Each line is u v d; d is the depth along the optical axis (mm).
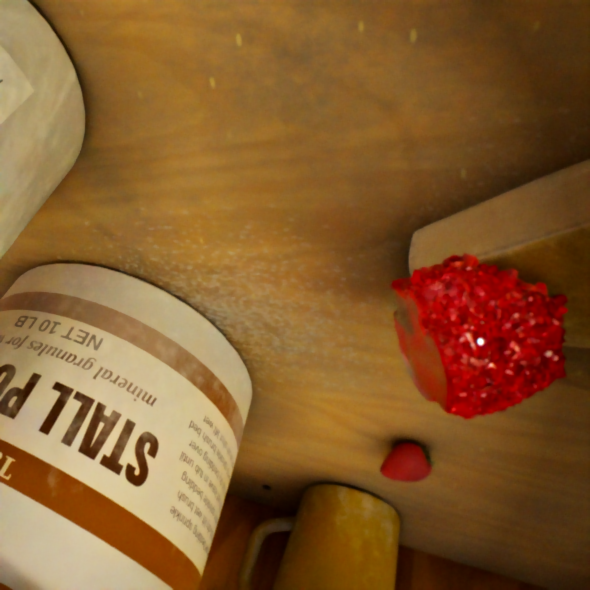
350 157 183
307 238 220
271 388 318
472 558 358
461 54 141
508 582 353
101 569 207
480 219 165
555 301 143
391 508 350
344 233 208
